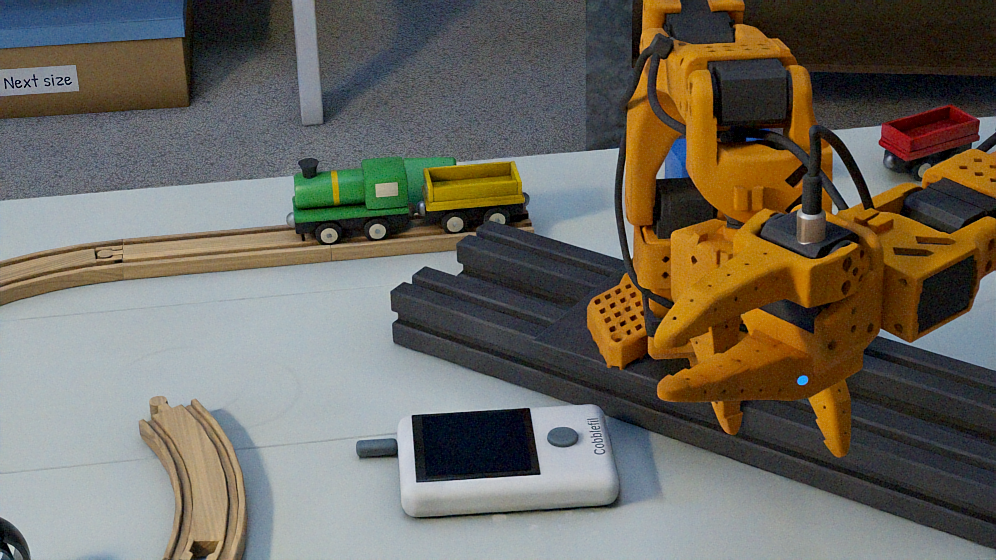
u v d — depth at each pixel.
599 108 2.565
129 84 2.793
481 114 2.781
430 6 3.131
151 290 1.363
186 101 2.816
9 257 1.408
